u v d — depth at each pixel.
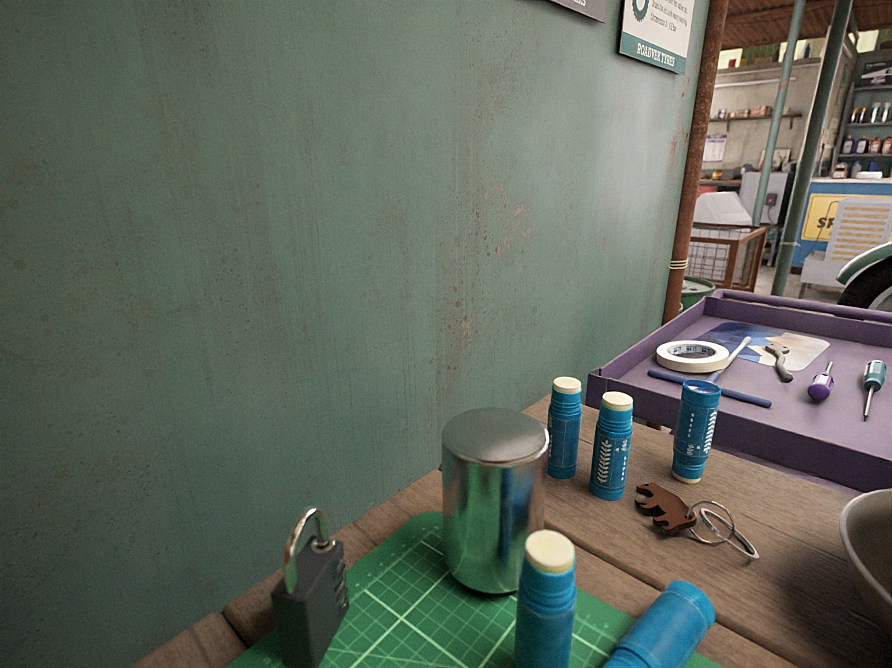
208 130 0.354
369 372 0.525
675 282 1.199
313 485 0.502
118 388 0.347
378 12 0.436
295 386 0.459
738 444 0.629
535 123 0.648
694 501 0.361
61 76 0.288
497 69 0.569
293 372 0.453
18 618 0.333
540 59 0.625
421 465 0.630
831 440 0.646
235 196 0.378
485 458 0.246
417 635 0.258
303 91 0.400
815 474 0.578
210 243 0.372
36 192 0.291
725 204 3.551
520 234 0.680
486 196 0.606
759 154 6.332
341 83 0.424
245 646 0.260
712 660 0.247
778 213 5.025
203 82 0.344
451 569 0.283
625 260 0.976
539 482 0.258
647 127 0.913
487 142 0.585
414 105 0.489
